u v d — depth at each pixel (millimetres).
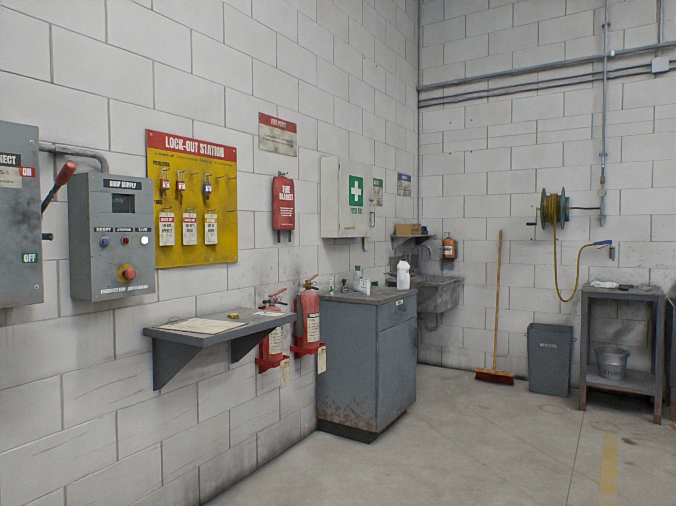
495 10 3988
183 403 2078
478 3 4061
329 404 2938
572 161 3721
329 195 2957
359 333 2800
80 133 1659
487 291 4120
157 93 1930
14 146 1346
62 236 1612
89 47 1681
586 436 2904
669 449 2730
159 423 1971
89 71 1682
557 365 3581
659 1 3378
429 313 4419
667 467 2525
